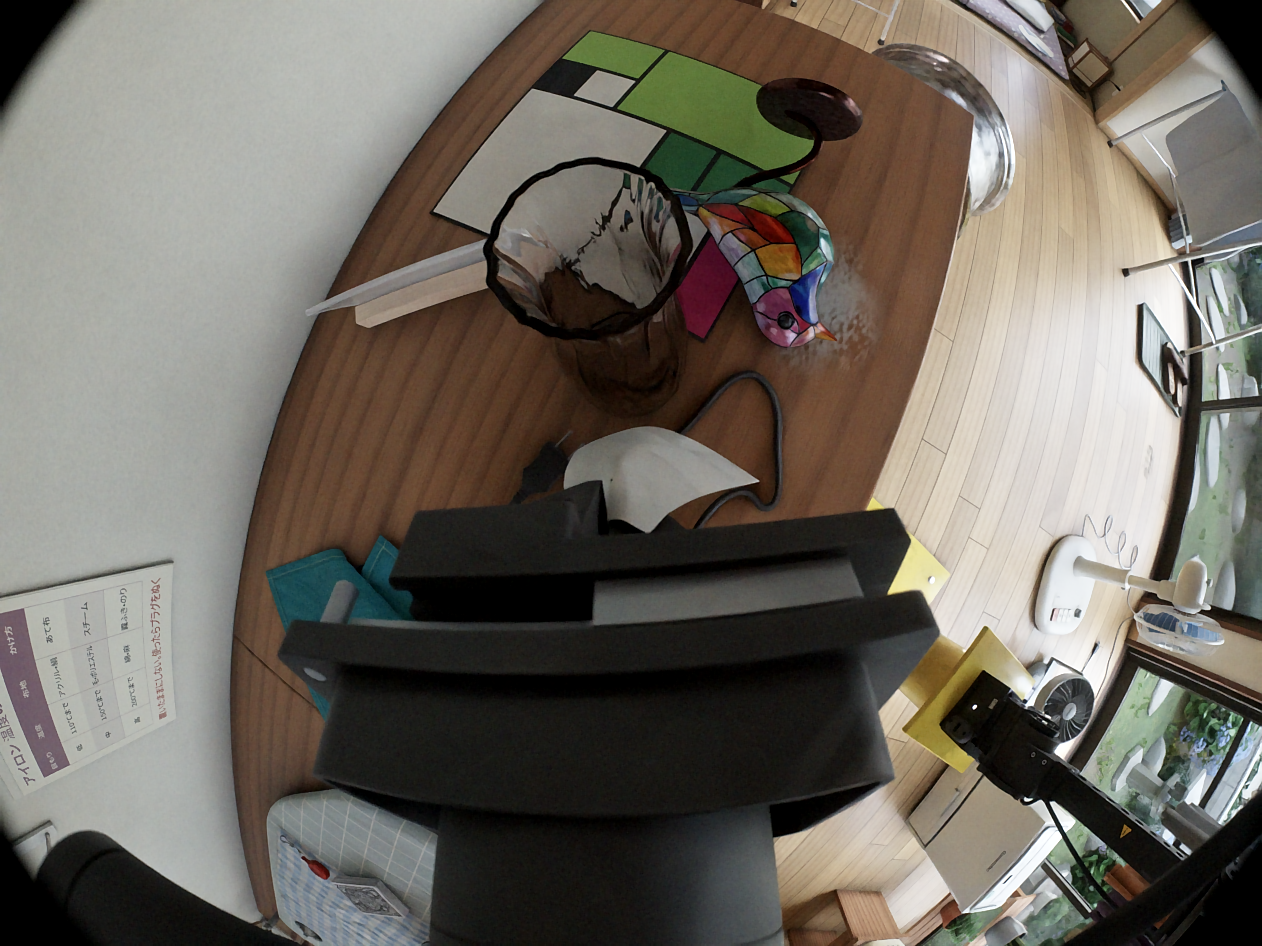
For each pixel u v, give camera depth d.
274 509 0.361
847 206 0.327
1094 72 0.760
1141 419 0.981
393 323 0.350
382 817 0.331
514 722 0.054
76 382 0.127
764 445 0.335
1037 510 1.027
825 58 0.322
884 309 0.327
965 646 1.048
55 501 0.123
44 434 0.105
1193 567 0.469
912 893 1.059
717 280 0.332
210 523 0.308
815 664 0.057
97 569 0.171
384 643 0.060
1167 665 0.728
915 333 0.326
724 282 0.332
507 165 0.340
